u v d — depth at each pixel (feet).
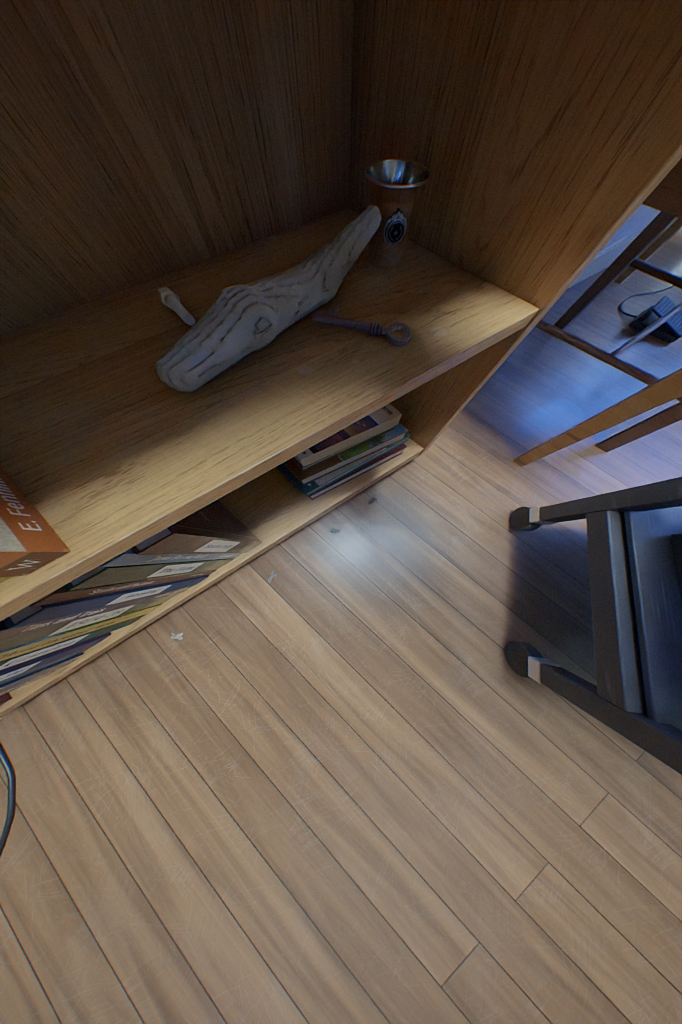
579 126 0.449
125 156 0.511
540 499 1.823
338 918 1.158
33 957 1.107
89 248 0.585
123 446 0.528
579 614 1.583
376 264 0.716
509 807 1.289
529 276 0.645
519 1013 1.079
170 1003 1.073
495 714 1.412
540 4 0.395
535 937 1.149
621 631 0.946
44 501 0.488
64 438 0.532
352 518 1.756
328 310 0.611
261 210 0.700
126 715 1.384
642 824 1.277
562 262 0.588
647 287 2.571
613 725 0.889
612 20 0.370
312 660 1.481
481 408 2.066
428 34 0.480
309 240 0.756
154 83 0.465
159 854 1.215
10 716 1.374
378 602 1.587
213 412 0.558
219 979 1.095
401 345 0.630
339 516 1.759
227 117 0.541
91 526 0.474
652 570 0.977
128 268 0.649
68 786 1.287
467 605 1.590
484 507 1.797
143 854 1.214
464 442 1.962
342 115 0.634
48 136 0.451
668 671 0.870
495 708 1.421
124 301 0.663
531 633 1.545
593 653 1.516
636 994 1.101
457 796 1.299
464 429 2.000
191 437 0.538
